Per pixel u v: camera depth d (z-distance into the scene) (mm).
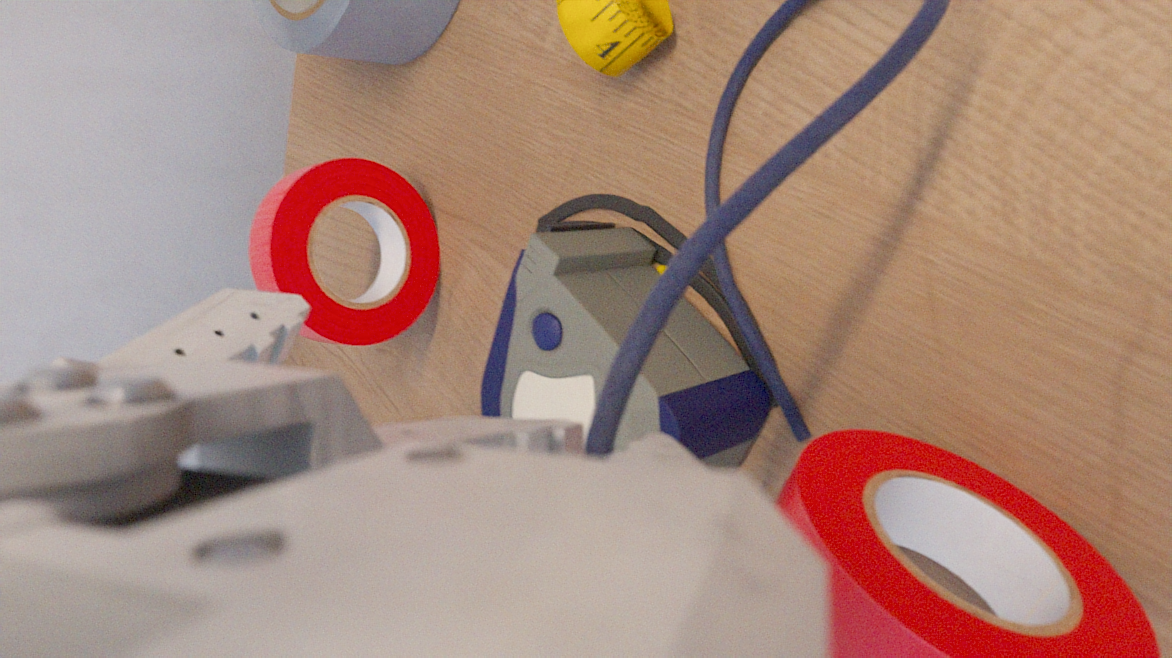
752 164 219
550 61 270
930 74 182
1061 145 165
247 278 568
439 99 318
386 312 315
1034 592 159
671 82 235
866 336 202
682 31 230
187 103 480
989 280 179
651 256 244
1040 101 166
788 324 218
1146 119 153
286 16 308
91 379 62
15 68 411
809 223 209
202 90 482
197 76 476
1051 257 169
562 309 216
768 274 220
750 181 116
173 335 156
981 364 183
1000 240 176
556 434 116
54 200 456
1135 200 157
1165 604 162
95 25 426
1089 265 164
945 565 177
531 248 221
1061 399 171
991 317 180
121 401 55
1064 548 163
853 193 199
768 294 221
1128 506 165
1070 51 161
